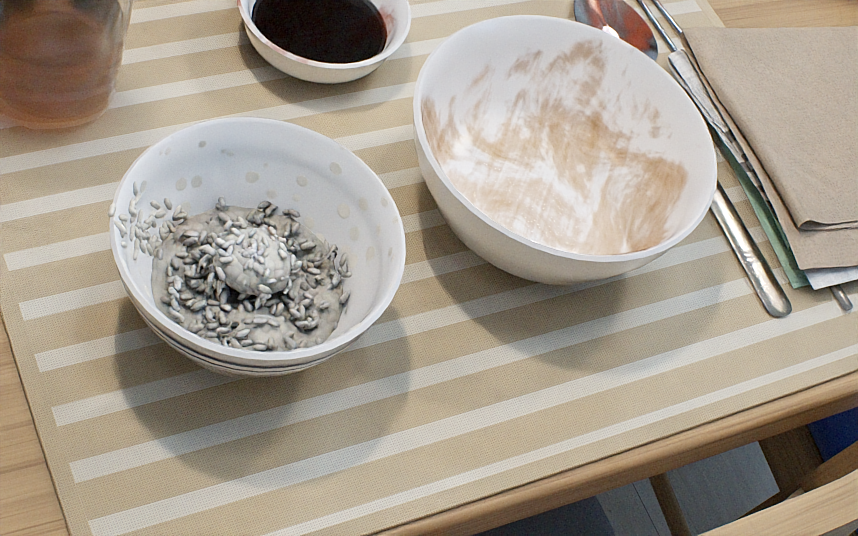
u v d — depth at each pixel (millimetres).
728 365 595
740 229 638
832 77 705
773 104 680
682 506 1418
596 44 621
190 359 499
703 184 583
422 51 663
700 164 593
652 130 622
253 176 553
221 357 477
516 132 629
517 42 619
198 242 543
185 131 526
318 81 621
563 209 609
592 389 570
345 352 552
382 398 543
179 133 525
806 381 599
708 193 574
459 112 619
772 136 659
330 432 529
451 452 536
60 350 521
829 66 710
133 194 513
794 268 634
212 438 515
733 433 579
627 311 599
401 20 637
